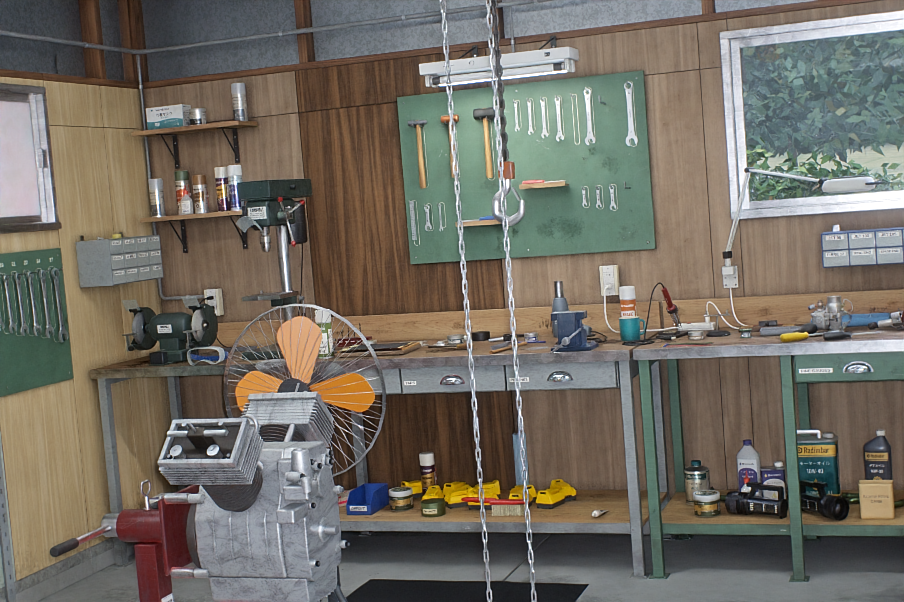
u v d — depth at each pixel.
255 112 6.174
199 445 2.939
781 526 4.963
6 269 5.356
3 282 5.335
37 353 5.513
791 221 5.415
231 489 2.993
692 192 5.538
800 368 4.841
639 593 4.924
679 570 5.174
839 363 4.793
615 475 5.763
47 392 5.582
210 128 6.096
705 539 5.590
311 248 6.145
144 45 6.422
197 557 3.130
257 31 6.226
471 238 5.865
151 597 3.254
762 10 5.375
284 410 3.287
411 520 5.488
